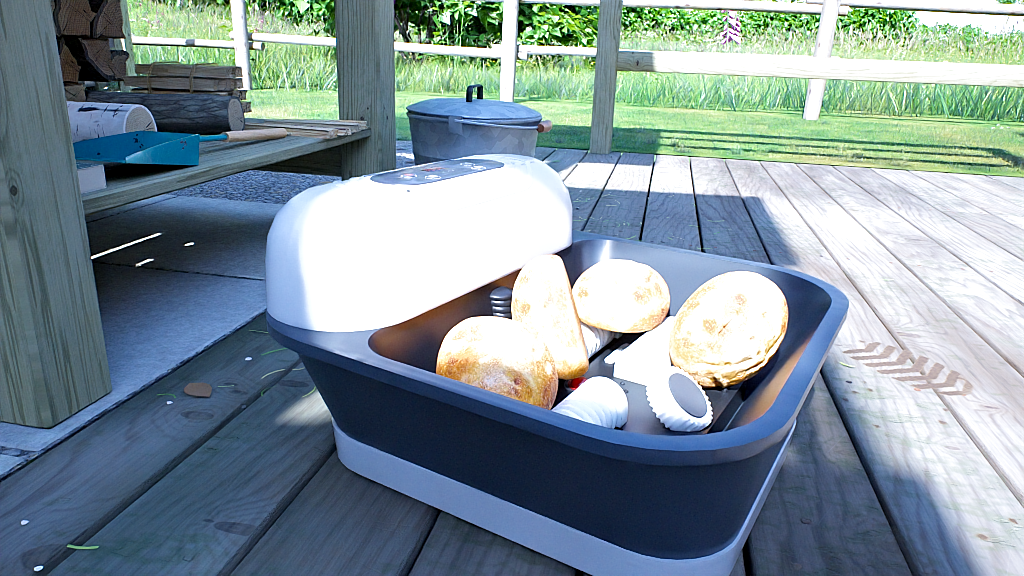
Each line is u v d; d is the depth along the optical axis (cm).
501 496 54.8
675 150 284.5
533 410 44.3
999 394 85.4
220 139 104.9
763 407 49.8
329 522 58.5
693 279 79.2
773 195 201.8
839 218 175.9
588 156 262.2
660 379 61.2
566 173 225.0
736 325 62.3
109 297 105.6
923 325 106.8
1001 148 331.0
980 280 129.9
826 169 251.9
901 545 59.6
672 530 47.0
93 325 74.0
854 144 325.8
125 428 71.2
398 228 57.1
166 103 117.9
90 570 52.4
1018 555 57.6
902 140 349.1
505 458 50.1
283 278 55.2
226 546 55.3
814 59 246.8
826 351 55.3
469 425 49.5
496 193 69.0
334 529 57.7
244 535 56.6
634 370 68.2
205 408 75.5
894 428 76.7
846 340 100.1
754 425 43.4
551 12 721.8
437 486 58.4
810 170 248.4
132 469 64.5
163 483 62.8
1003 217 183.7
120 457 66.3
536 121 134.5
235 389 79.8
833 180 229.9
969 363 93.9
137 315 99.2
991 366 93.2
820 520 61.0
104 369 76.1
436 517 61.8
